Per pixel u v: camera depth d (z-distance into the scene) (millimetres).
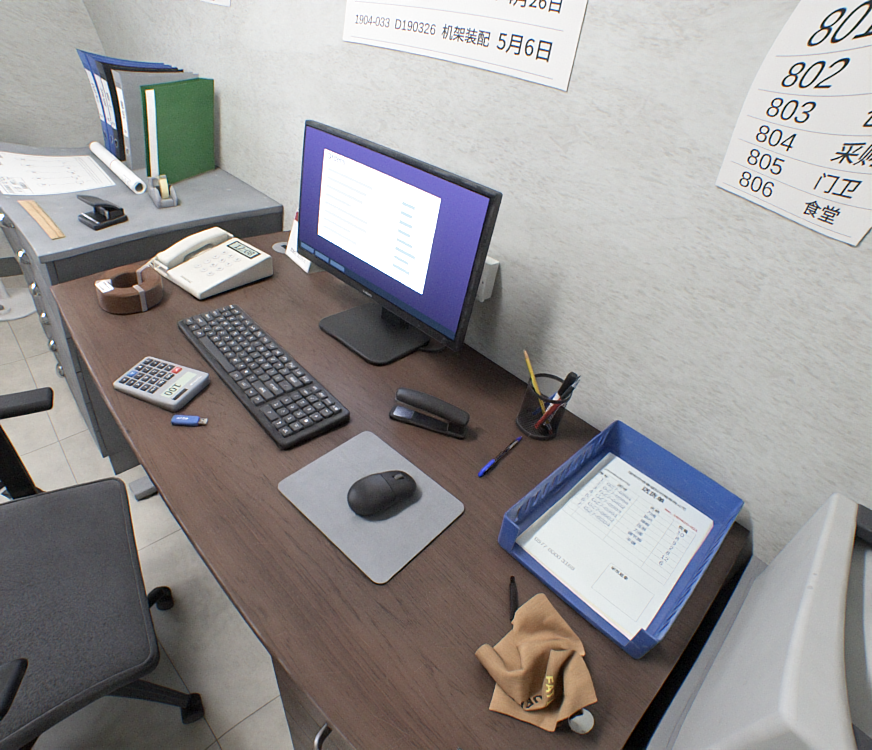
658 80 691
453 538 731
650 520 807
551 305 968
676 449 886
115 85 1494
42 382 1838
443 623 626
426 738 509
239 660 1196
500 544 728
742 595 759
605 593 687
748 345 739
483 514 774
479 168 977
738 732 435
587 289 903
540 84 827
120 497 1009
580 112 798
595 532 771
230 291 1184
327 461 805
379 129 1130
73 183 1470
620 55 714
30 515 903
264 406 861
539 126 858
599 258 866
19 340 2014
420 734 512
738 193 672
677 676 693
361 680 553
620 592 691
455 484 814
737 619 690
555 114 830
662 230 775
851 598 538
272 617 596
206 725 1051
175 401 836
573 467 846
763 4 582
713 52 624
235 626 1269
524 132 883
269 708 1113
